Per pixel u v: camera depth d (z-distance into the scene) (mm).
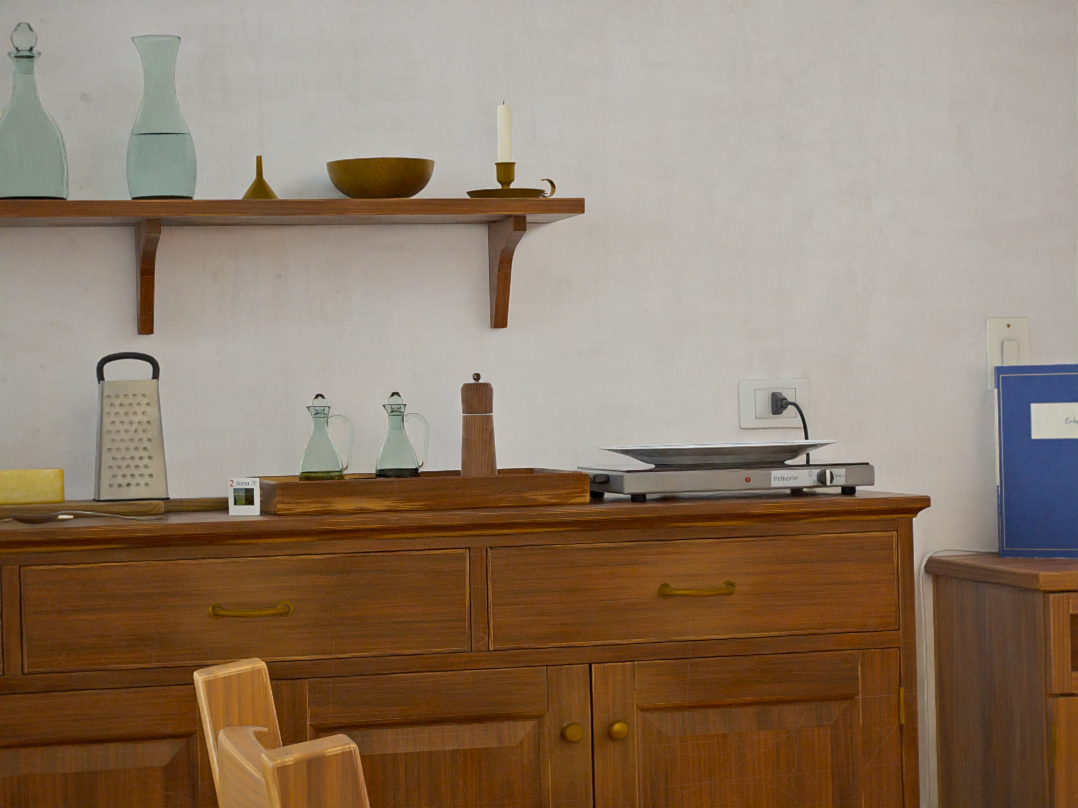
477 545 3397
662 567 3463
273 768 1041
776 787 3504
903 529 3548
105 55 3752
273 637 3330
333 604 3350
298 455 3821
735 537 3497
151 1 3769
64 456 3735
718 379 3987
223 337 3794
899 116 4064
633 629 3452
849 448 4040
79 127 3742
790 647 3507
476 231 3891
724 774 3485
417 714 3378
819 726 3520
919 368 4071
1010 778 3807
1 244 3714
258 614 3285
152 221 3609
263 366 3809
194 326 3783
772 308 4009
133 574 3285
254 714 1376
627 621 3450
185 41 3781
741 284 3997
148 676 3288
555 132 3922
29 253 3724
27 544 3240
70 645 3265
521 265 3908
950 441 4083
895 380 4060
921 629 4070
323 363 3831
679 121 3972
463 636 3394
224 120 3795
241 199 3603
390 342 3857
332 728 3355
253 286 3805
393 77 3859
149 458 3650
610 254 3943
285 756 1044
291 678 3351
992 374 4093
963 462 4089
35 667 3254
